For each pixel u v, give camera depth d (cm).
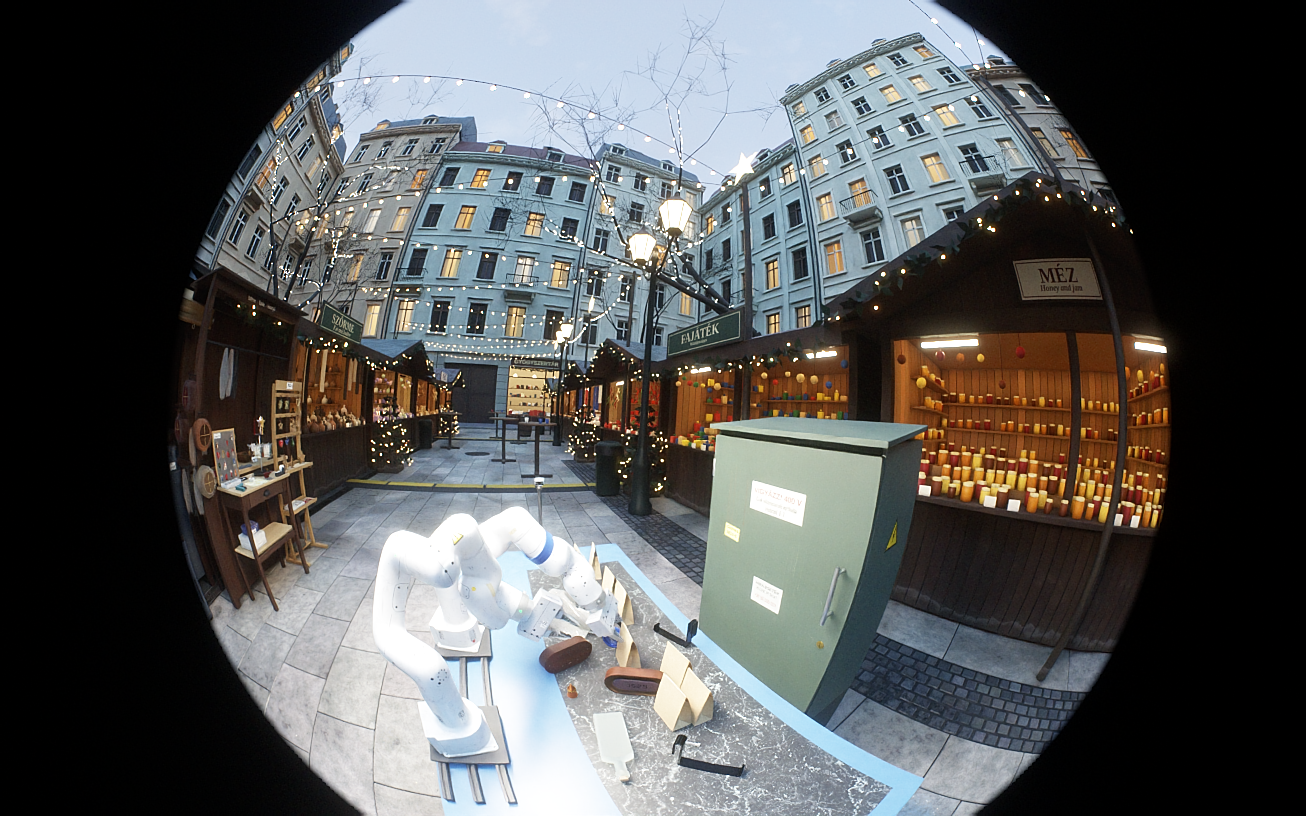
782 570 77.0
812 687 58.9
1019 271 92.5
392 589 34.8
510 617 55.1
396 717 50.0
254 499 56.6
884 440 54.3
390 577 35.1
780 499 80.5
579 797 23.7
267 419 123.1
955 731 40.3
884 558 63.3
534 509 391.0
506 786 20.8
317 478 230.1
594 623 63.5
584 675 62.4
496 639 69.1
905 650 119.7
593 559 118.0
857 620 60.6
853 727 75.3
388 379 656.4
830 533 65.3
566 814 18.4
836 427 79.7
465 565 46.0
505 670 57.3
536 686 54.6
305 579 94.2
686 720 47.8
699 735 44.1
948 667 87.9
